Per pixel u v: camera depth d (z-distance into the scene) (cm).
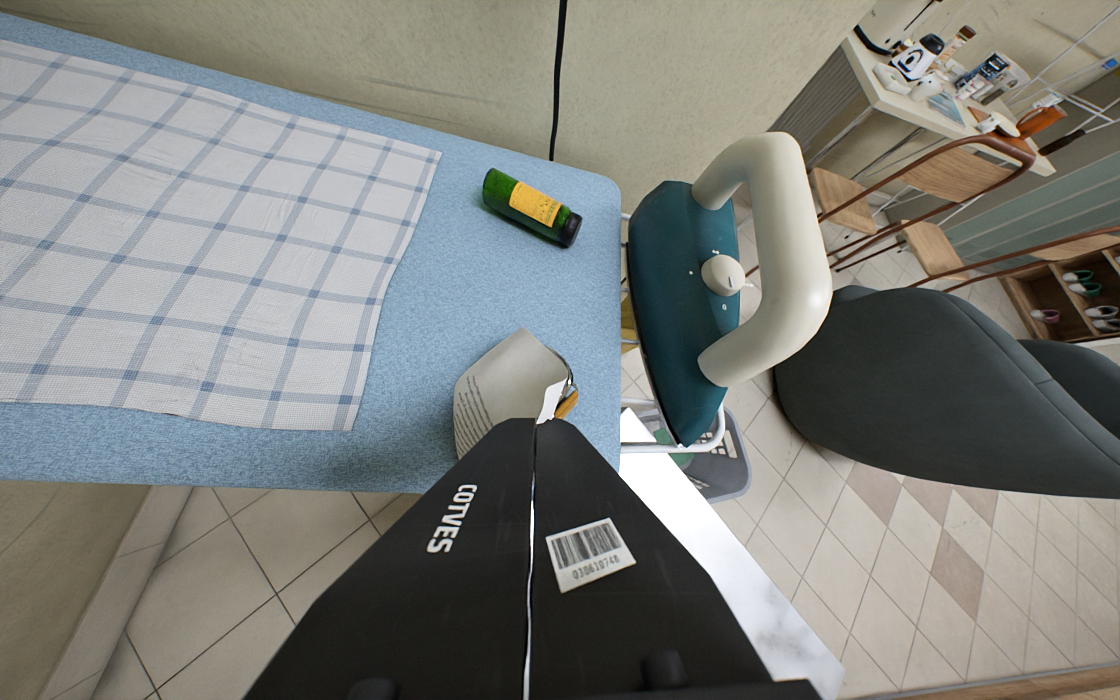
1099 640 130.4
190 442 15.0
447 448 17.7
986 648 115.9
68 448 13.9
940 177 88.8
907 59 100.2
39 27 20.7
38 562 53.2
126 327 15.9
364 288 19.7
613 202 28.5
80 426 14.2
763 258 15.2
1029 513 146.9
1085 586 139.3
